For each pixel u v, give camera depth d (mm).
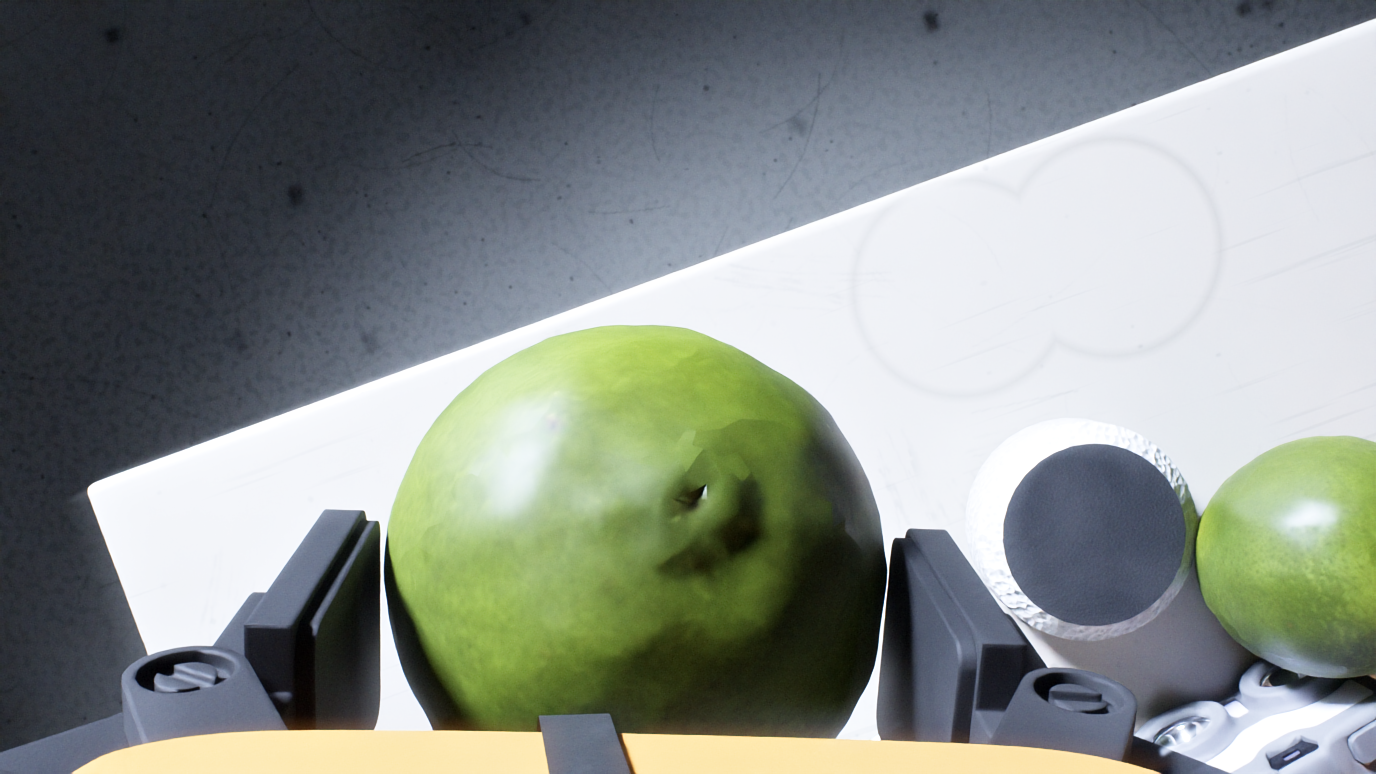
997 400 417
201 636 418
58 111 1309
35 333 1315
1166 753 135
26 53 1308
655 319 416
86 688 1325
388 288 1314
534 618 147
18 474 1319
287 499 417
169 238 1313
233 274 1314
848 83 1309
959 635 145
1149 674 419
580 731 106
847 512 163
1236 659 419
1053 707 131
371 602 169
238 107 1309
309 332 1315
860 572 163
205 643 418
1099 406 417
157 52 1308
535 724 149
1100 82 1309
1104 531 387
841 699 163
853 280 416
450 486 156
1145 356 416
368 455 417
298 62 1308
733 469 154
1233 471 417
